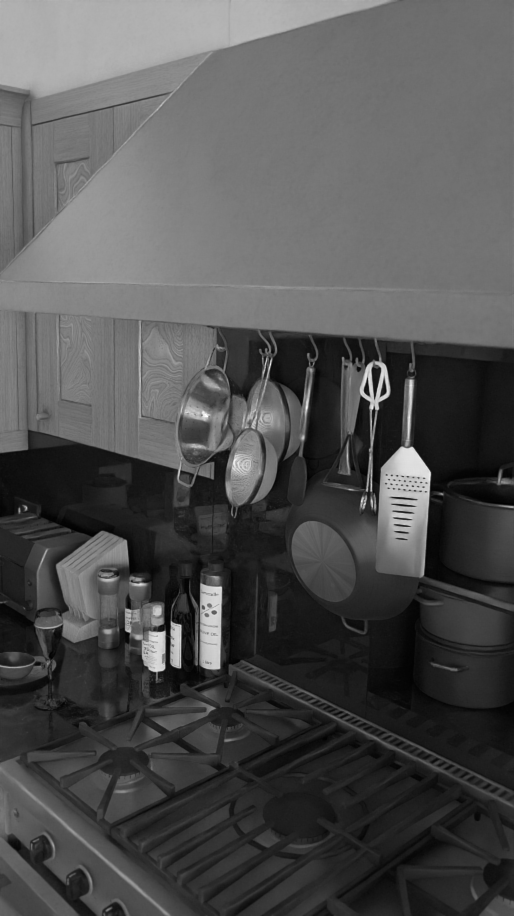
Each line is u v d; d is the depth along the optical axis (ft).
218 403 6.306
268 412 6.095
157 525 7.231
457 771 5.196
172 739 5.495
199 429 6.332
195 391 6.284
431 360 5.628
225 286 3.631
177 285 3.864
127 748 5.380
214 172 4.140
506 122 3.054
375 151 3.441
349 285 3.153
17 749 5.455
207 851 4.558
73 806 4.919
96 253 4.487
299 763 5.199
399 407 5.464
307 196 3.579
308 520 5.315
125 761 5.220
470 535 5.233
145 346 7.114
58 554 7.375
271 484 5.551
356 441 5.530
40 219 8.051
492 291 2.721
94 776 5.199
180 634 6.388
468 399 6.015
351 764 5.439
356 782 5.241
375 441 5.416
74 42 7.440
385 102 3.557
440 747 5.311
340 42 3.999
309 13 5.502
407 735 5.494
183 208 4.157
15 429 8.559
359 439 5.510
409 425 4.855
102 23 7.116
